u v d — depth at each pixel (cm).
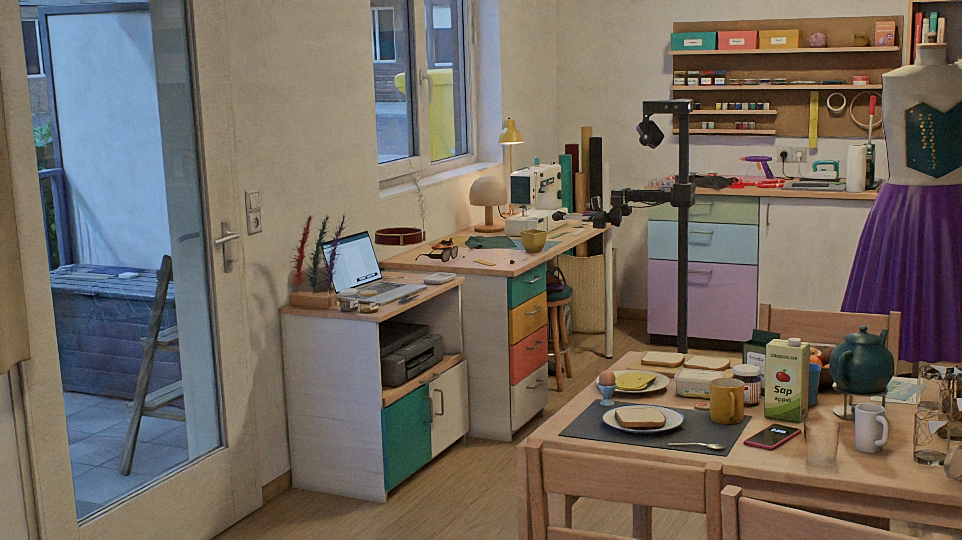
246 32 402.3
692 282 604.6
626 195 488.7
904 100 400.1
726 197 587.5
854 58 595.5
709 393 299.9
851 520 311.7
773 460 257.8
